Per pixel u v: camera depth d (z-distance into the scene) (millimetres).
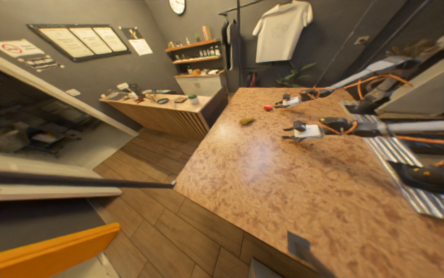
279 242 354
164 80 2292
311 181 472
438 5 935
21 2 900
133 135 2005
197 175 580
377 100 598
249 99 1142
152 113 1210
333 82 1668
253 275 554
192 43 1976
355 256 311
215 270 694
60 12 1065
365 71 523
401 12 1021
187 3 1518
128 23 1552
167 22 1822
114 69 1525
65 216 850
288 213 405
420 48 1009
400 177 404
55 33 1057
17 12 895
